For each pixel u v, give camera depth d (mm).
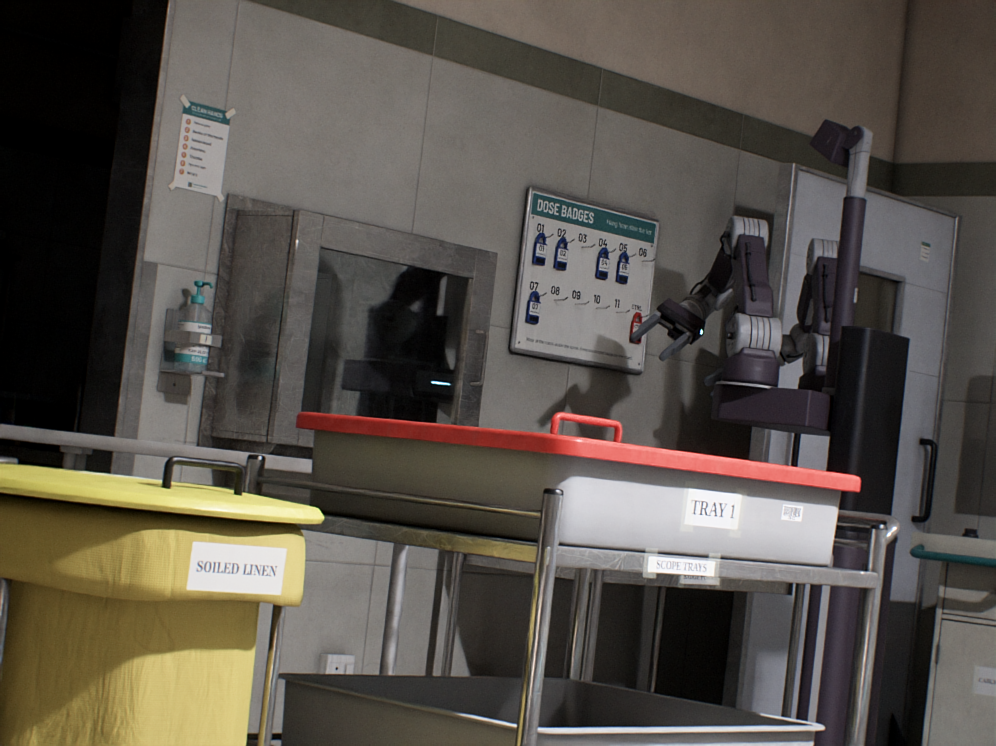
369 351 5436
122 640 2355
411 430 2801
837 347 5063
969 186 6557
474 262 5148
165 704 2382
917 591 6401
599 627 5849
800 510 3007
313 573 5111
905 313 6293
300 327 4771
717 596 6208
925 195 6657
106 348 4737
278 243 4789
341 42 5101
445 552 5420
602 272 5755
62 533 2314
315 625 5123
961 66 6629
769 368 4942
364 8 5147
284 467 3603
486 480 2734
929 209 6353
